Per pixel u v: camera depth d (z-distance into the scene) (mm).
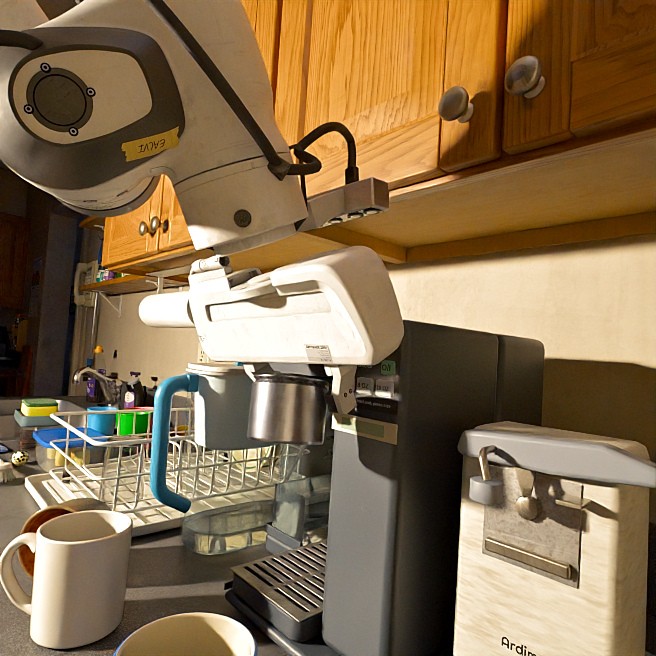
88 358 2220
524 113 383
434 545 401
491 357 465
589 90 346
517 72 360
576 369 636
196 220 312
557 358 656
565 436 354
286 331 339
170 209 909
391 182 487
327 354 319
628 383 589
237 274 375
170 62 276
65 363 4072
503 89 415
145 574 552
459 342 425
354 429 403
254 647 284
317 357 327
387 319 300
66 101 251
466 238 764
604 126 346
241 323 370
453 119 409
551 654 318
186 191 307
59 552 409
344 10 566
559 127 360
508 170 420
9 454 1041
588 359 626
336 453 419
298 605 471
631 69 326
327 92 578
